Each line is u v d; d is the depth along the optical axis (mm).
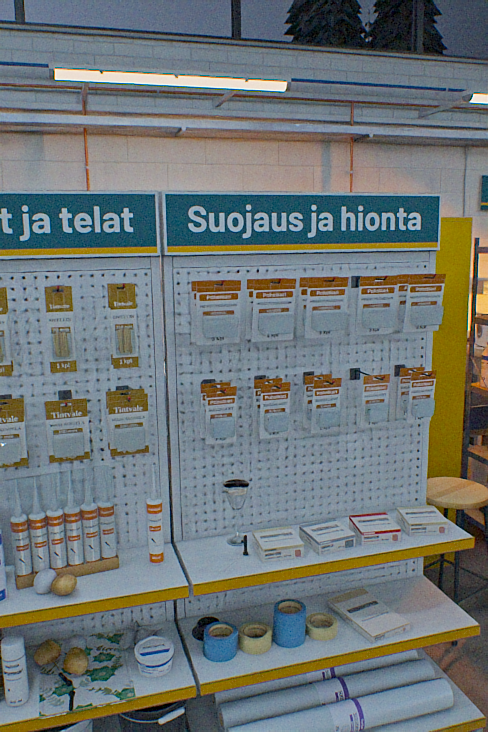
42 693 1900
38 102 4539
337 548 2124
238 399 2193
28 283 1932
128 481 2132
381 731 2154
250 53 4902
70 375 2016
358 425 2345
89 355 2022
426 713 2207
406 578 2525
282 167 5132
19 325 1946
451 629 2186
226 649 2032
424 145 5453
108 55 4616
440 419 3367
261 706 2158
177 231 2013
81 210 1920
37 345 1971
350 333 2270
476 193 5679
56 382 2008
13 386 1972
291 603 2173
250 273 2126
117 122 4471
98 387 2048
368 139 5299
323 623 2223
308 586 2406
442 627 2199
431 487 2982
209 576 1981
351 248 2192
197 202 2015
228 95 4514
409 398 2208
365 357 2304
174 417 2141
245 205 2060
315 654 2066
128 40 4637
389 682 2282
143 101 4741
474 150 5598
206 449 2191
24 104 4471
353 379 2303
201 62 4811
